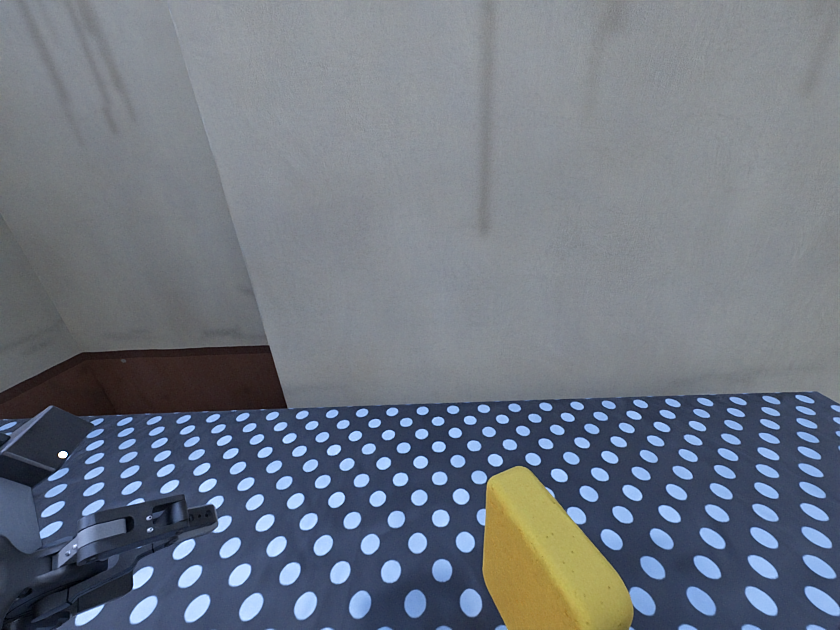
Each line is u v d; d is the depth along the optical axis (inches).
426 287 29.07
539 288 28.90
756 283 28.32
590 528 17.78
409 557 16.89
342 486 20.98
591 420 25.27
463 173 25.12
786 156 24.25
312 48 22.10
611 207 25.95
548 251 27.51
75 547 7.40
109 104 40.02
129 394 58.65
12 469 8.34
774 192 25.28
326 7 21.20
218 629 14.62
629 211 26.05
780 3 20.74
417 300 29.61
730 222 26.26
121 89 39.35
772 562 15.94
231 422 27.23
